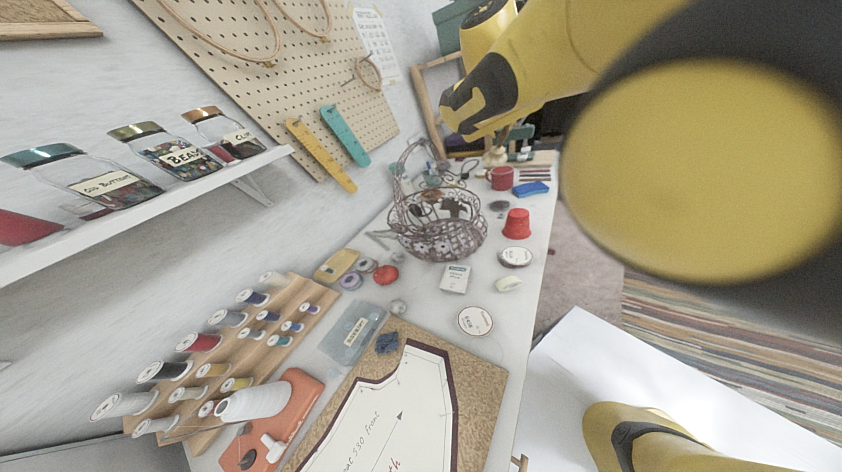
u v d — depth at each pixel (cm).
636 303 90.4
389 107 77.7
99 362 35.3
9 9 23.9
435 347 38.2
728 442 29.6
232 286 49.3
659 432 24.7
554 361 42.0
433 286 50.3
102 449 34.5
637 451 23.6
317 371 41.7
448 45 76.5
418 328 42.0
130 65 31.9
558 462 32.2
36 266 21.0
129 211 25.2
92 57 29.2
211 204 43.1
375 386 35.7
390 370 37.3
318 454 30.8
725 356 70.9
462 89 22.1
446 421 29.8
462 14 67.9
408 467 27.3
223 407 29.9
